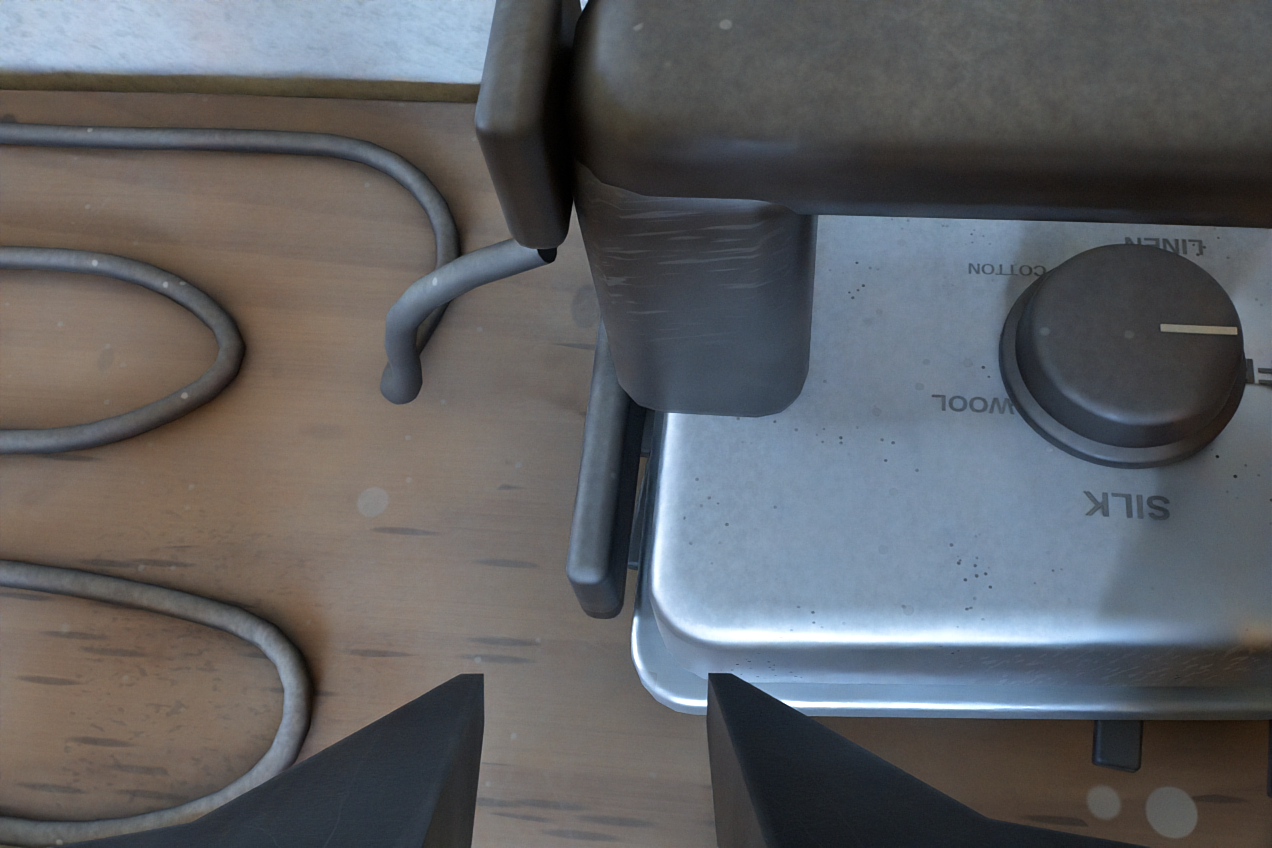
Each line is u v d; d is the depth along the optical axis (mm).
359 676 259
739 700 124
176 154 320
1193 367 195
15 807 254
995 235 223
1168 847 232
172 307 301
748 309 173
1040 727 243
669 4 148
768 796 97
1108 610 194
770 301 172
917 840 89
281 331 296
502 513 272
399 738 111
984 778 240
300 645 263
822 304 220
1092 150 140
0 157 325
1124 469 203
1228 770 237
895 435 209
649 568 208
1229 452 202
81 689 263
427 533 271
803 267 169
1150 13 141
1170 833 233
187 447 285
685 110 144
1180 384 194
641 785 245
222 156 319
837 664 207
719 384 195
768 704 122
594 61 148
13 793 255
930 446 207
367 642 262
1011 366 207
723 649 202
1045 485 203
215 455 284
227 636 265
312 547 272
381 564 269
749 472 208
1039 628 195
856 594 198
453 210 306
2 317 304
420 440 281
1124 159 140
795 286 172
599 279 175
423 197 302
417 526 272
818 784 100
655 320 179
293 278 302
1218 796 235
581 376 284
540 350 288
